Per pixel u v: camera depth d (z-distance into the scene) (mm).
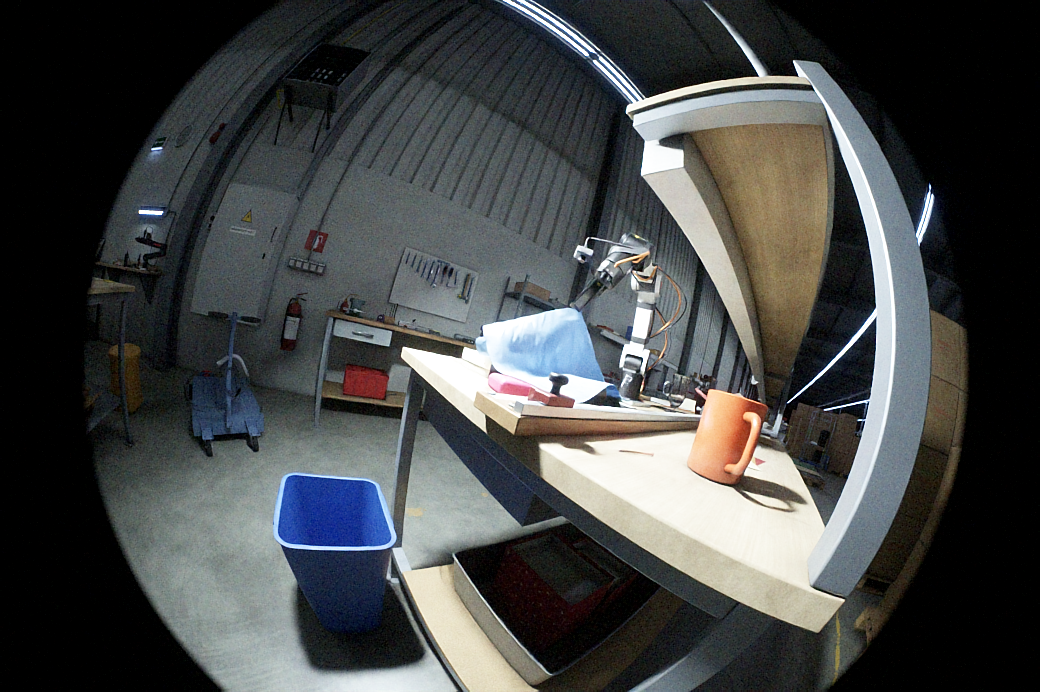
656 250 5182
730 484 220
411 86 1780
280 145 1253
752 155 180
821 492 2525
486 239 2942
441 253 2677
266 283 1551
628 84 1591
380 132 1872
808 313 454
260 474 892
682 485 208
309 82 779
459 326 3006
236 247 1217
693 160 212
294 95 854
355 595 422
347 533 620
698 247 344
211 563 279
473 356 644
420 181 2306
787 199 207
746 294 462
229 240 1146
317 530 558
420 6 1036
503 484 409
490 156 2684
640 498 171
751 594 80
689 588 132
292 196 1420
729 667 349
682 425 550
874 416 58
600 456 250
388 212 2222
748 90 94
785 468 343
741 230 341
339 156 1714
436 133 2220
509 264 3201
